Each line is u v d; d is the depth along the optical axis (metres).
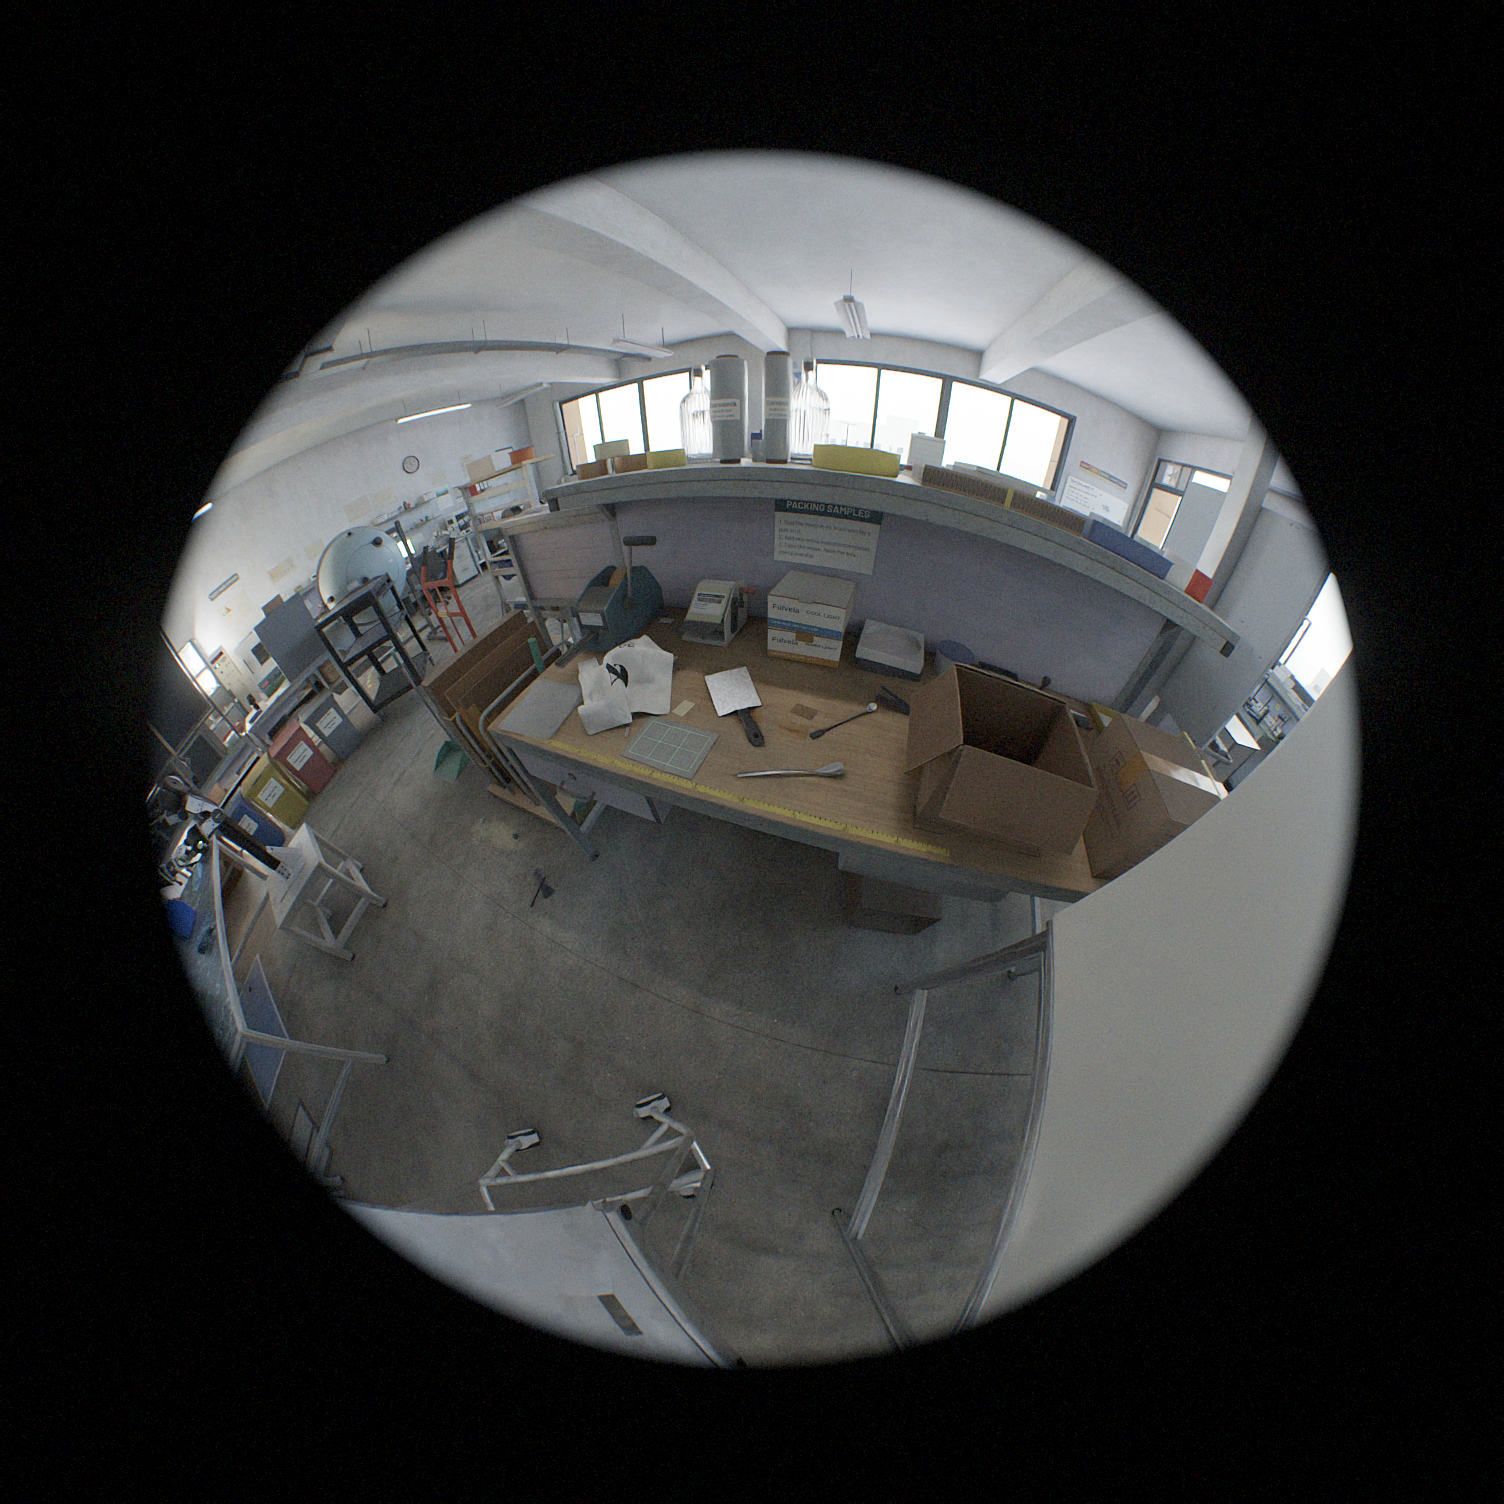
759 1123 0.766
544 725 0.792
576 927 1.198
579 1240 0.130
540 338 1.872
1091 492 2.816
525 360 2.146
